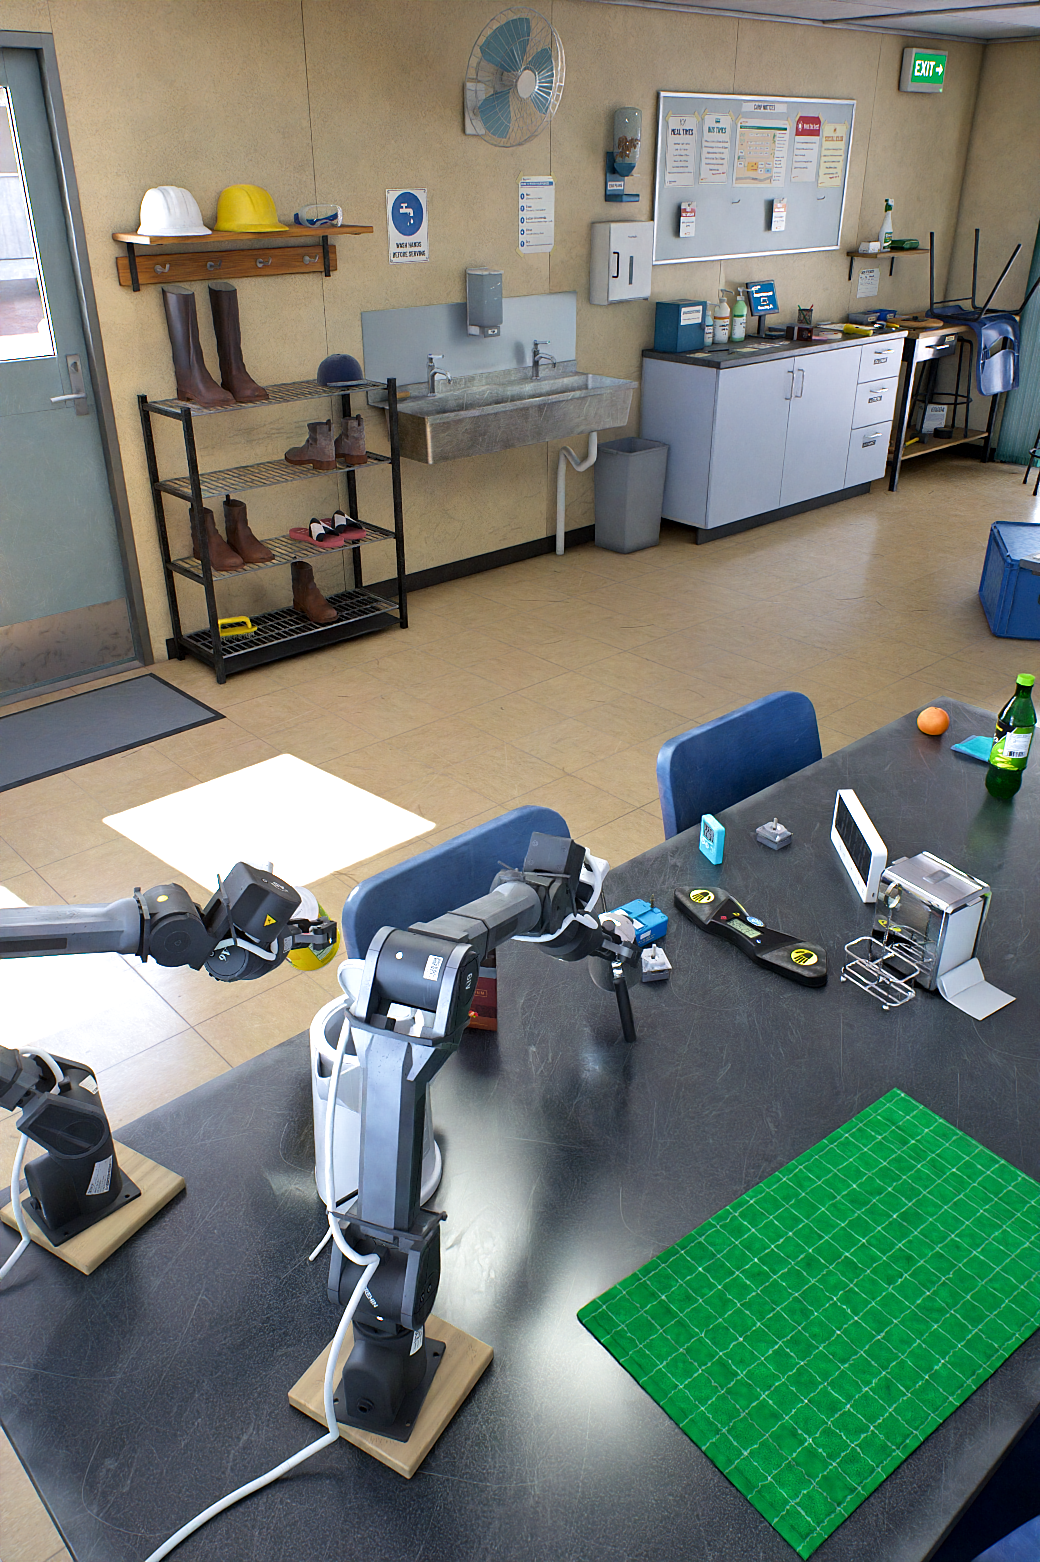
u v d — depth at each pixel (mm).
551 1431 1054
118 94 3757
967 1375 1097
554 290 5252
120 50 3716
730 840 1958
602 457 5671
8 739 3957
